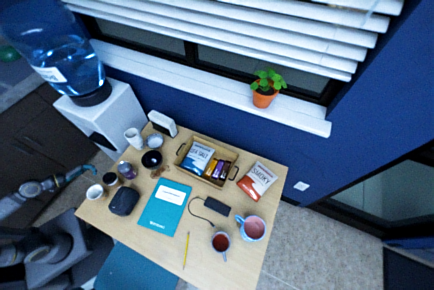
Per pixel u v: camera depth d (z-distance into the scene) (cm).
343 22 51.7
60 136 145.0
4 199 65.4
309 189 130.2
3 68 121.8
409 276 134.9
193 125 128.2
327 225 154.2
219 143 110.6
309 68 65.2
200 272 77.1
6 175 121.6
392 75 54.6
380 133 71.4
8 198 65.7
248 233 84.2
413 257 141.8
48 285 99.7
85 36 108.1
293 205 162.9
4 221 130.3
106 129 105.5
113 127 110.0
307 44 60.5
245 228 85.3
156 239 83.7
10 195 66.1
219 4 64.7
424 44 46.4
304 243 147.3
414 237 123.5
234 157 102.3
